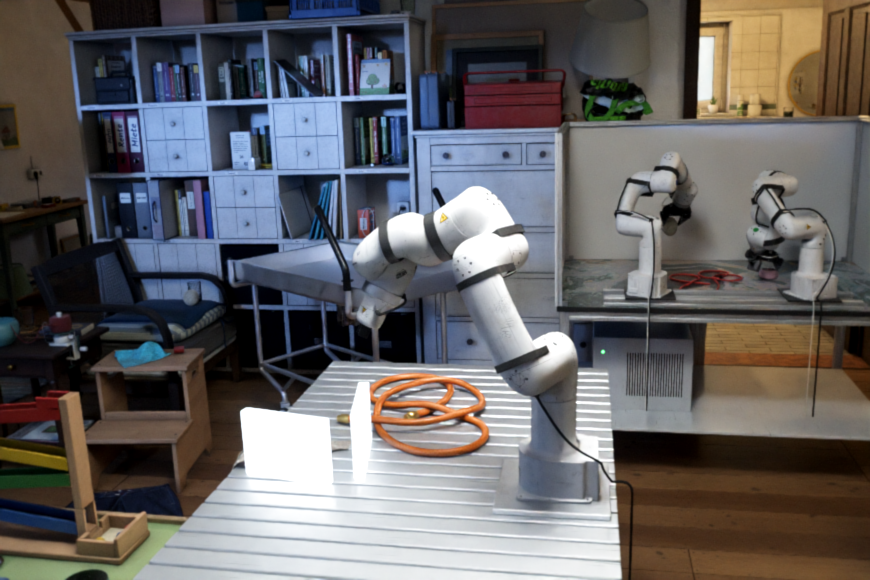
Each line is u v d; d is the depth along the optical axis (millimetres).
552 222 3964
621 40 3742
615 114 3810
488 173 3966
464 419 1807
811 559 2639
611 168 3720
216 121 4329
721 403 3343
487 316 1328
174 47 4627
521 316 4098
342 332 4383
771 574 2567
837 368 3698
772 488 3109
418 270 3727
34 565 1800
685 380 3243
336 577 1250
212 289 4446
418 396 1975
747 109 7493
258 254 4353
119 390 3529
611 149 3700
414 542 1337
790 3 7187
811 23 7236
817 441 3496
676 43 4140
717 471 3262
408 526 1387
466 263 1335
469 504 1459
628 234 3017
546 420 1423
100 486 3310
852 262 3585
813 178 3568
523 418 1831
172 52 4577
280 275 3483
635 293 2995
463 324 4165
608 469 1545
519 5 4190
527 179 3938
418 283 3294
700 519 2908
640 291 2982
